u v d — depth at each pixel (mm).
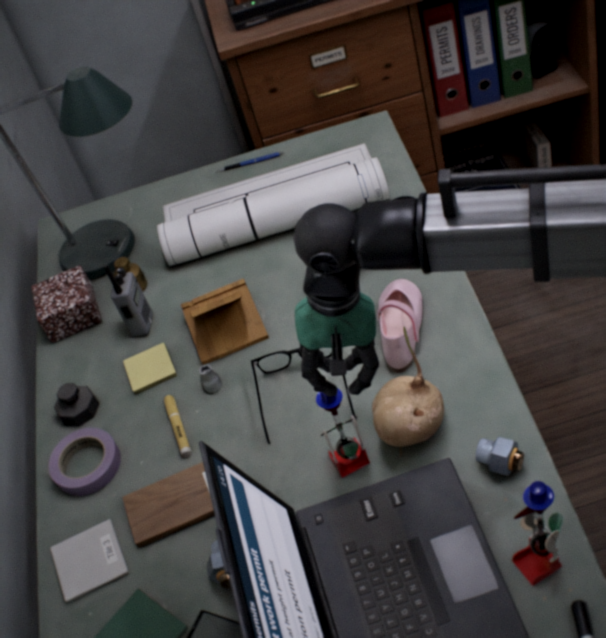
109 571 1316
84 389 1541
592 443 2159
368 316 1062
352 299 1027
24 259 1901
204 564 1300
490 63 2294
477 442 1335
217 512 1078
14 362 1659
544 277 918
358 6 2048
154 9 2397
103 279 1761
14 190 1970
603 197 878
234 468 1194
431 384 1336
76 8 2350
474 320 1489
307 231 952
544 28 2302
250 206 1692
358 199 1690
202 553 1312
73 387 1512
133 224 1853
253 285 1657
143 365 1572
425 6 2224
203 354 1555
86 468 1463
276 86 2161
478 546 1208
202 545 1321
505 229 893
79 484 1412
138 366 1573
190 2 2404
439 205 933
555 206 884
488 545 1207
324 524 1284
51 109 2532
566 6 2301
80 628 1271
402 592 1187
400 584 1196
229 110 2640
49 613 1298
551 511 1234
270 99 2183
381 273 1606
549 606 1145
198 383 1531
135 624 1248
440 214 924
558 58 2451
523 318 2460
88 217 1903
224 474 1153
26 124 2223
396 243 928
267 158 1891
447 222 914
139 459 1452
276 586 1099
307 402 1454
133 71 2512
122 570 1312
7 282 1751
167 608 1265
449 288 1547
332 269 964
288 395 1472
